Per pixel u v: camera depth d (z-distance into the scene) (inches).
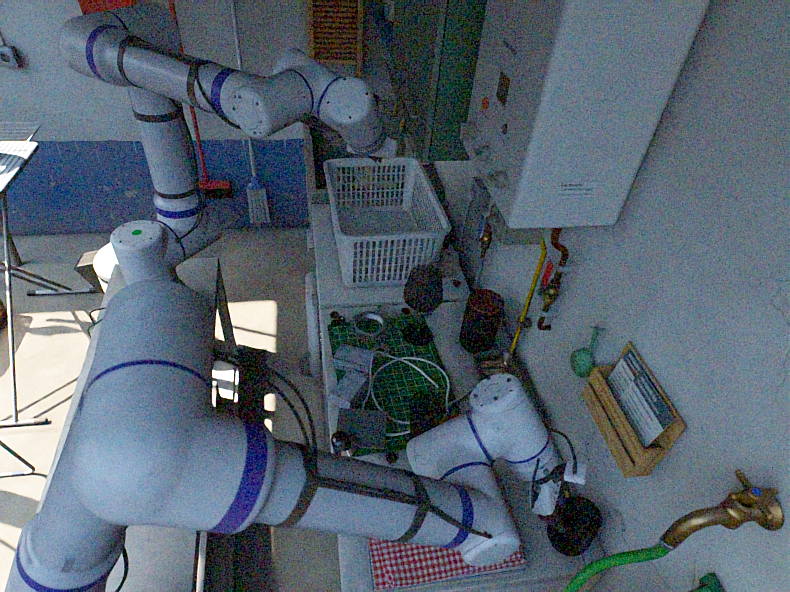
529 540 43.37
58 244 123.01
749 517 26.02
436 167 90.61
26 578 32.31
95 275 84.48
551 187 35.50
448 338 60.32
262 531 76.03
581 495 46.38
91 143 112.24
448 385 54.65
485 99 39.93
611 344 40.41
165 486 19.36
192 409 21.32
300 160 121.94
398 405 52.65
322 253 71.57
